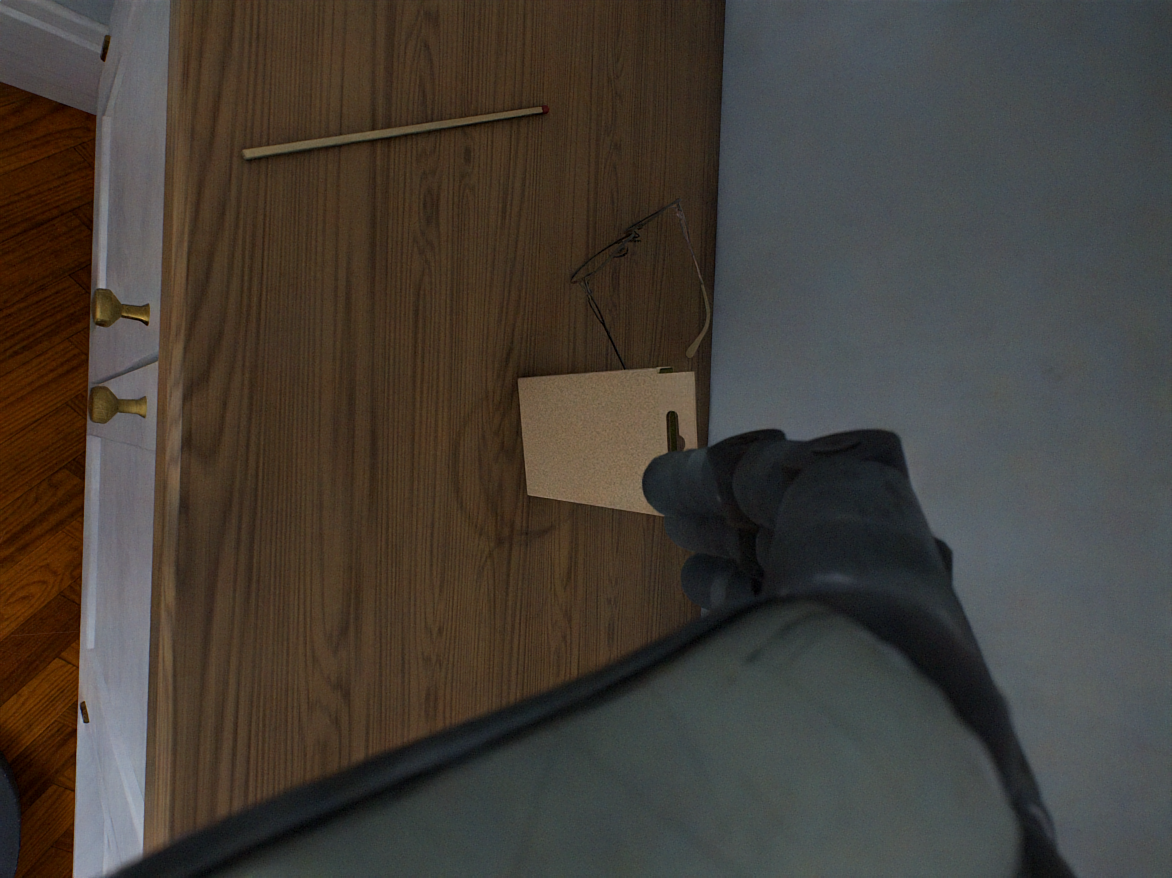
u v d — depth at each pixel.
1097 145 0.329
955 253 0.378
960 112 0.377
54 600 0.714
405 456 0.272
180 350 0.202
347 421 0.249
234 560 0.217
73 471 0.723
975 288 0.369
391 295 0.263
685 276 0.464
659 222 0.432
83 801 0.660
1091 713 0.325
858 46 0.425
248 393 0.219
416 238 0.272
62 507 0.716
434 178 0.279
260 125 0.219
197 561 0.208
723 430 0.499
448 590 0.294
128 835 0.370
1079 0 0.336
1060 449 0.338
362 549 0.257
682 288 0.461
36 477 0.697
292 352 0.231
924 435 0.388
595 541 0.386
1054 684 0.337
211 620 0.212
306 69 0.231
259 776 0.227
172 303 0.202
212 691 0.213
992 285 0.363
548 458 0.315
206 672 0.211
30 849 0.705
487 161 0.304
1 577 0.677
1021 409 0.351
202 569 0.209
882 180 0.411
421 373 0.277
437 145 0.280
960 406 0.374
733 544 0.103
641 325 0.419
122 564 0.469
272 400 0.225
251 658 0.223
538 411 0.316
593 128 0.369
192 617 0.207
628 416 0.270
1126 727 0.315
